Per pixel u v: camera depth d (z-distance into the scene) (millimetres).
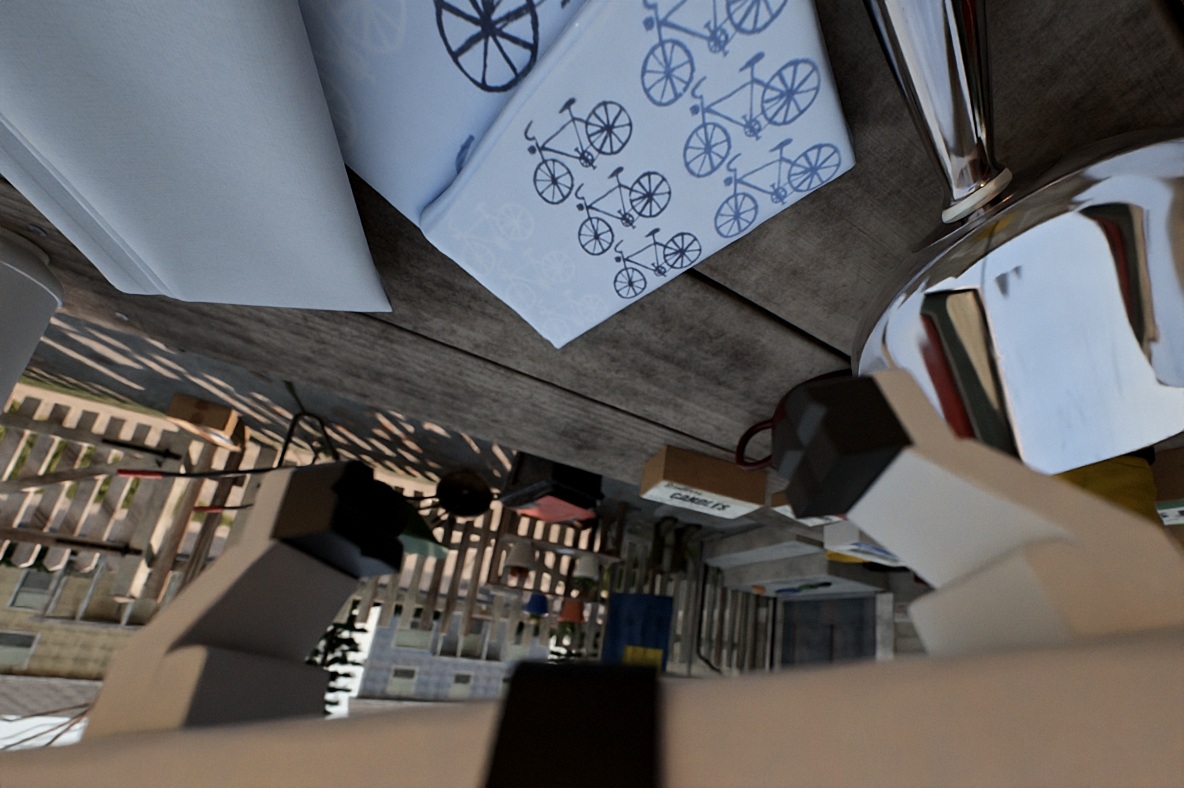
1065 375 217
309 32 147
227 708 51
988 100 131
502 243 214
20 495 2013
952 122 135
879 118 157
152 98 131
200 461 2332
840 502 63
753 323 260
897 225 194
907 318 222
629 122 159
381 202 214
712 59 137
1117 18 128
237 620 57
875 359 226
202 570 2285
